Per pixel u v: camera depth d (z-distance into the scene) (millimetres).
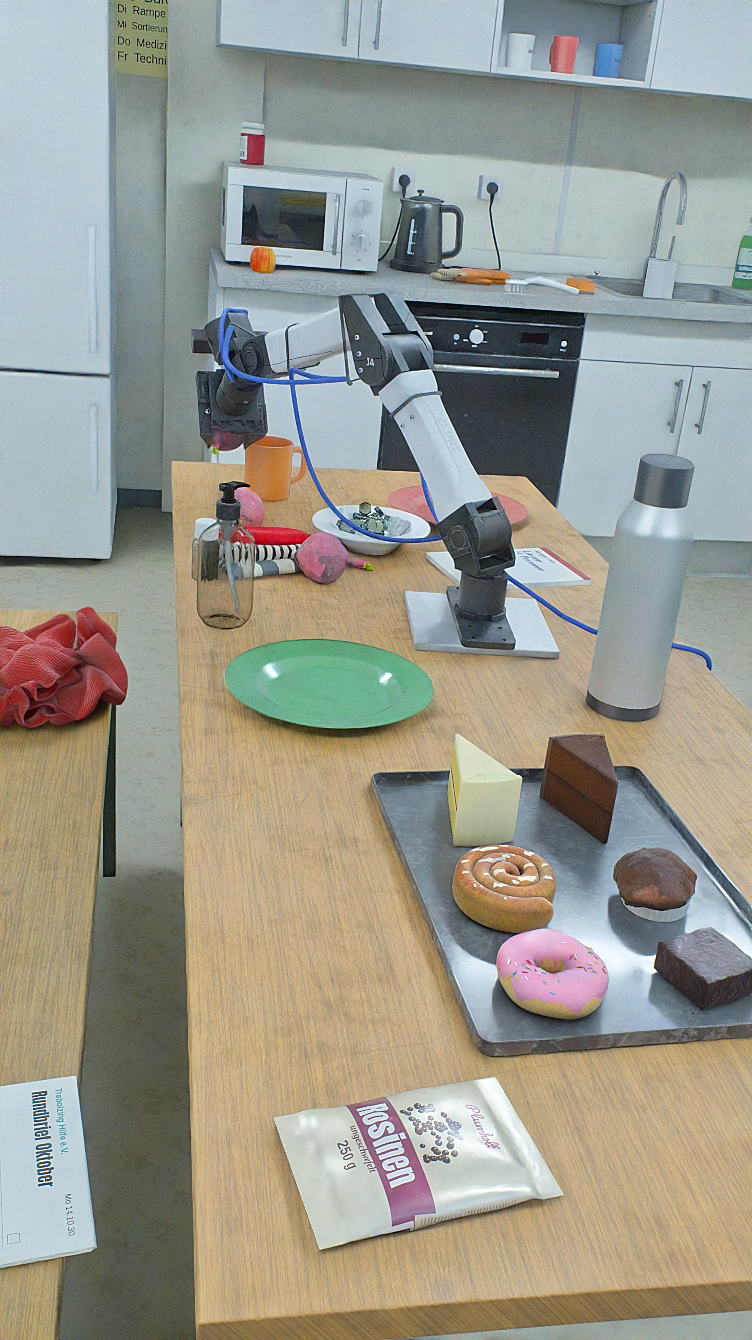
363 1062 890
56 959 1405
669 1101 882
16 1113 1185
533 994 934
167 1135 1801
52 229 3433
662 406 3992
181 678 1447
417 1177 769
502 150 4189
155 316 4232
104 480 3744
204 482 2190
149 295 4201
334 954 1000
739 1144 851
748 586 4287
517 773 1285
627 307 3799
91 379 3617
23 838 1623
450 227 4265
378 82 4042
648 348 3904
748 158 4330
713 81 3844
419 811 1214
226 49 3894
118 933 2218
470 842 1156
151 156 4026
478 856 1090
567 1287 734
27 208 3402
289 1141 803
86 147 3363
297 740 1331
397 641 1606
